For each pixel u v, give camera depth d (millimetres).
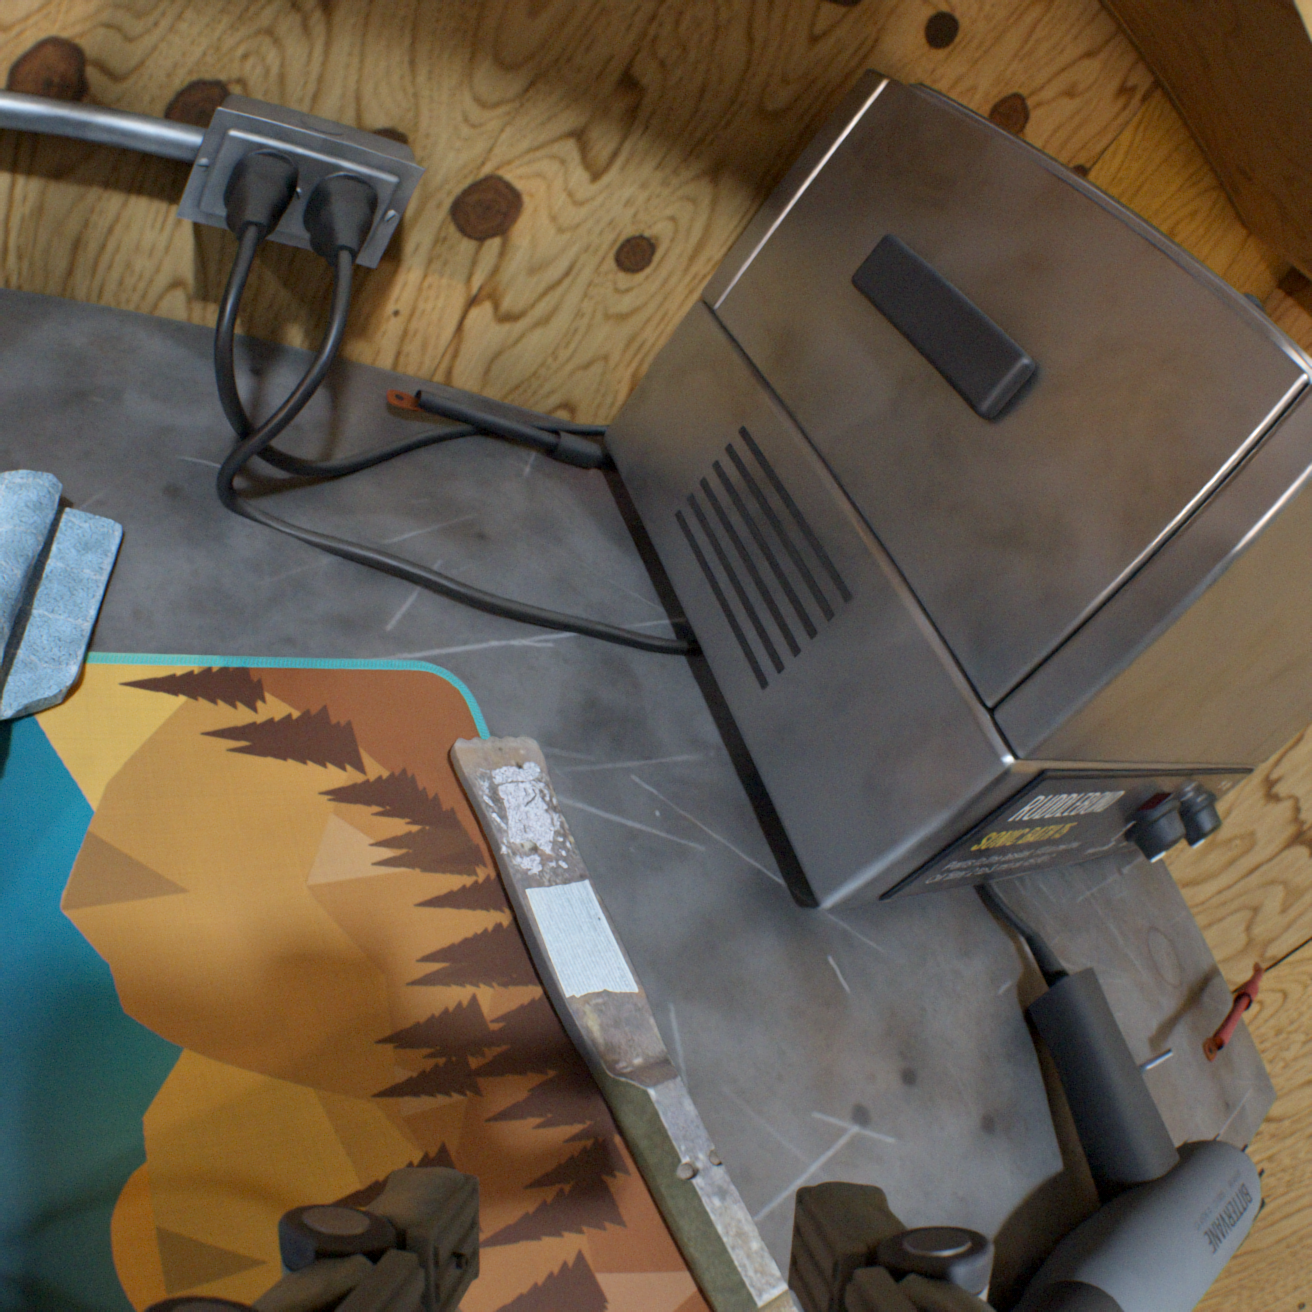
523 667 351
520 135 372
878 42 374
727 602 386
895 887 324
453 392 471
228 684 261
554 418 515
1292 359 192
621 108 376
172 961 191
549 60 343
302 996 207
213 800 231
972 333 281
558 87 357
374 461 381
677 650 411
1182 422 223
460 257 418
